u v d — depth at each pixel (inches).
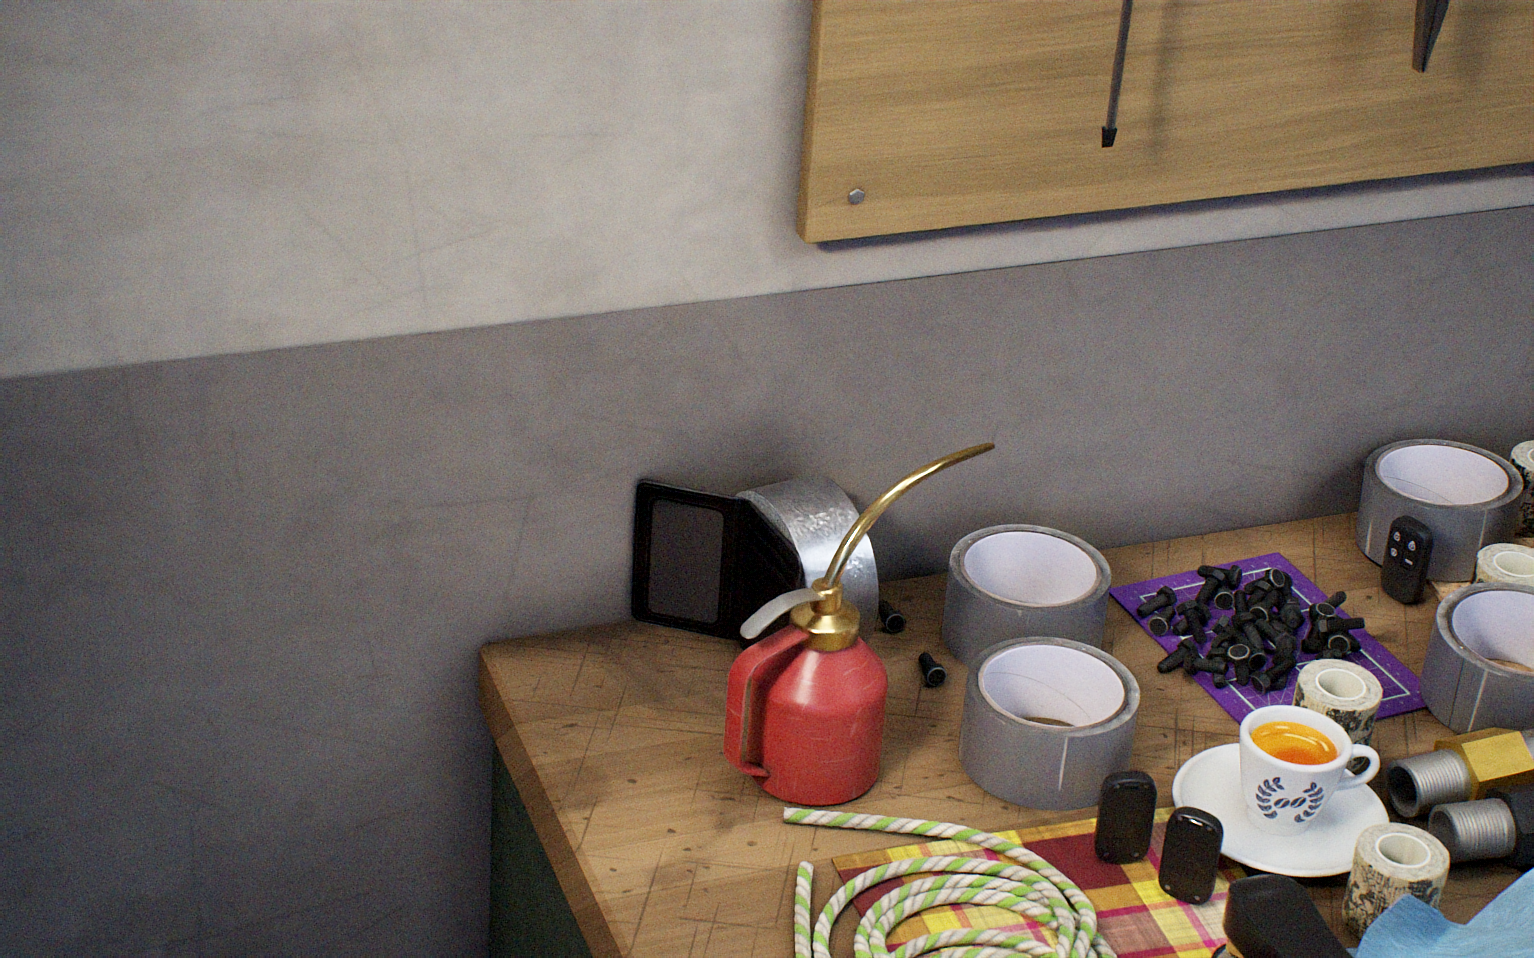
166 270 60.52
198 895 69.47
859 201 64.65
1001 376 69.74
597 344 65.14
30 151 58.13
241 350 62.13
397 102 60.33
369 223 61.58
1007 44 63.94
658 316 65.32
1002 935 59.64
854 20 62.24
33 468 61.81
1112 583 72.33
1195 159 67.46
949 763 65.31
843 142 63.77
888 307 67.46
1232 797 64.12
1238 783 64.59
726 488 68.59
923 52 63.28
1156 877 62.14
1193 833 60.48
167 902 69.25
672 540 67.99
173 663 65.69
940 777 64.84
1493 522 72.47
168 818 67.95
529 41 60.65
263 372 62.51
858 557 66.07
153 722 66.35
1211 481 73.98
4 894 67.45
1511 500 72.59
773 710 62.57
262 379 62.59
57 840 67.16
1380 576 72.75
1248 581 72.67
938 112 64.24
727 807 63.38
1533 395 76.36
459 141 61.31
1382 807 63.79
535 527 67.22
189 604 65.00
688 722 66.03
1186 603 70.01
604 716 66.03
